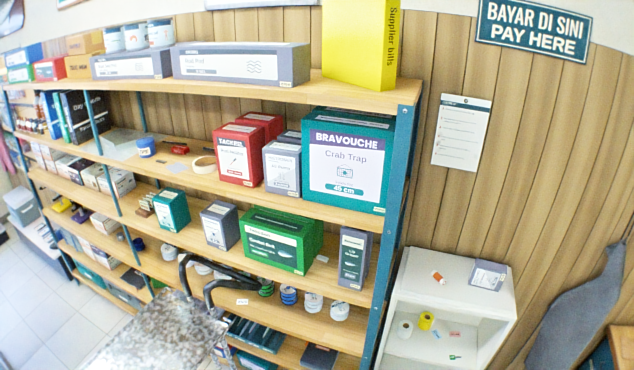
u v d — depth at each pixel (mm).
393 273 1239
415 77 920
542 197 928
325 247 1215
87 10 1242
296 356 1425
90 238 1636
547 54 742
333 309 1266
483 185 990
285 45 756
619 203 821
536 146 870
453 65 863
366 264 1009
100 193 1503
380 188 828
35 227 2337
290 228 1040
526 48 759
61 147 1296
